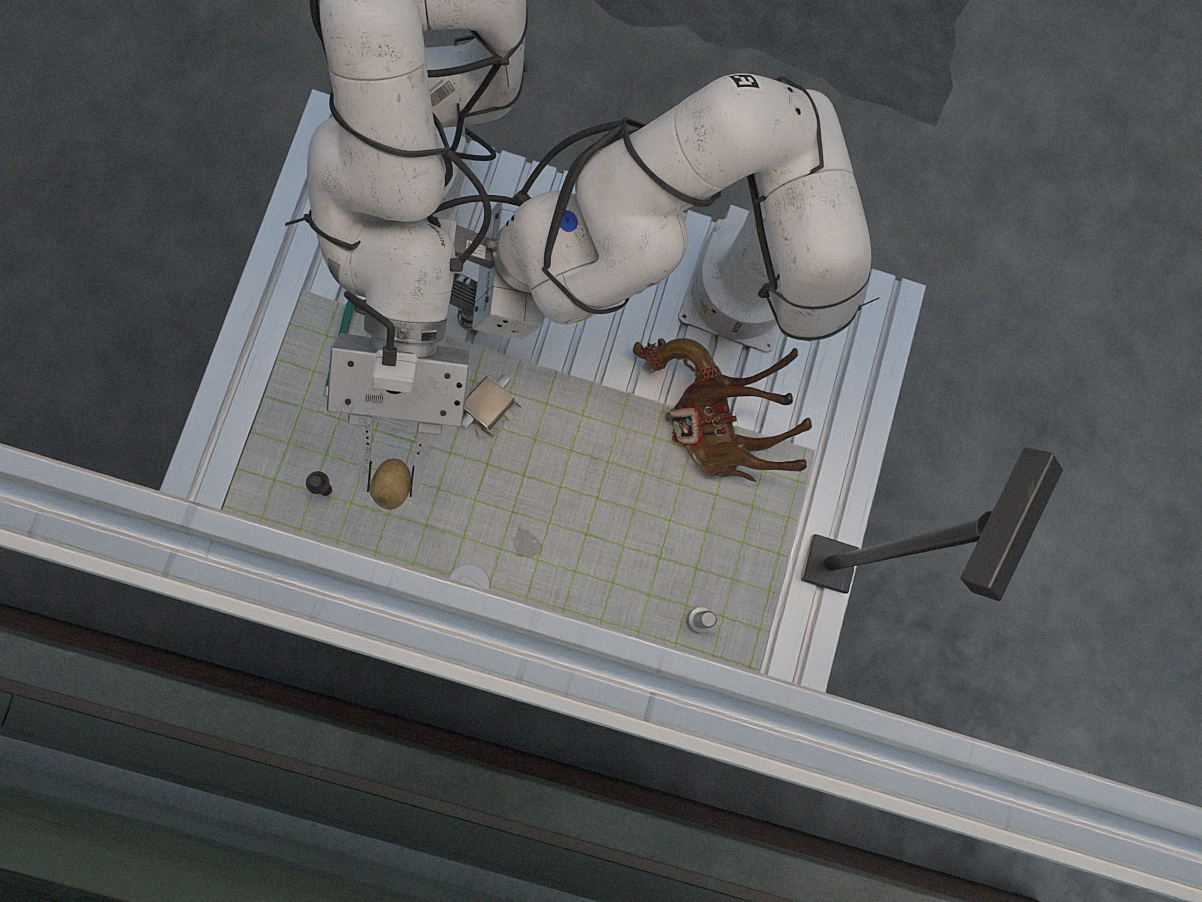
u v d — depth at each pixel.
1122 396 2.153
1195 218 2.236
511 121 2.134
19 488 0.393
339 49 0.815
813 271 0.878
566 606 1.263
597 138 2.145
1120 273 2.199
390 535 1.259
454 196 1.301
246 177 2.064
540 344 1.328
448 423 1.010
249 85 2.096
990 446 2.110
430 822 1.135
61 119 2.050
